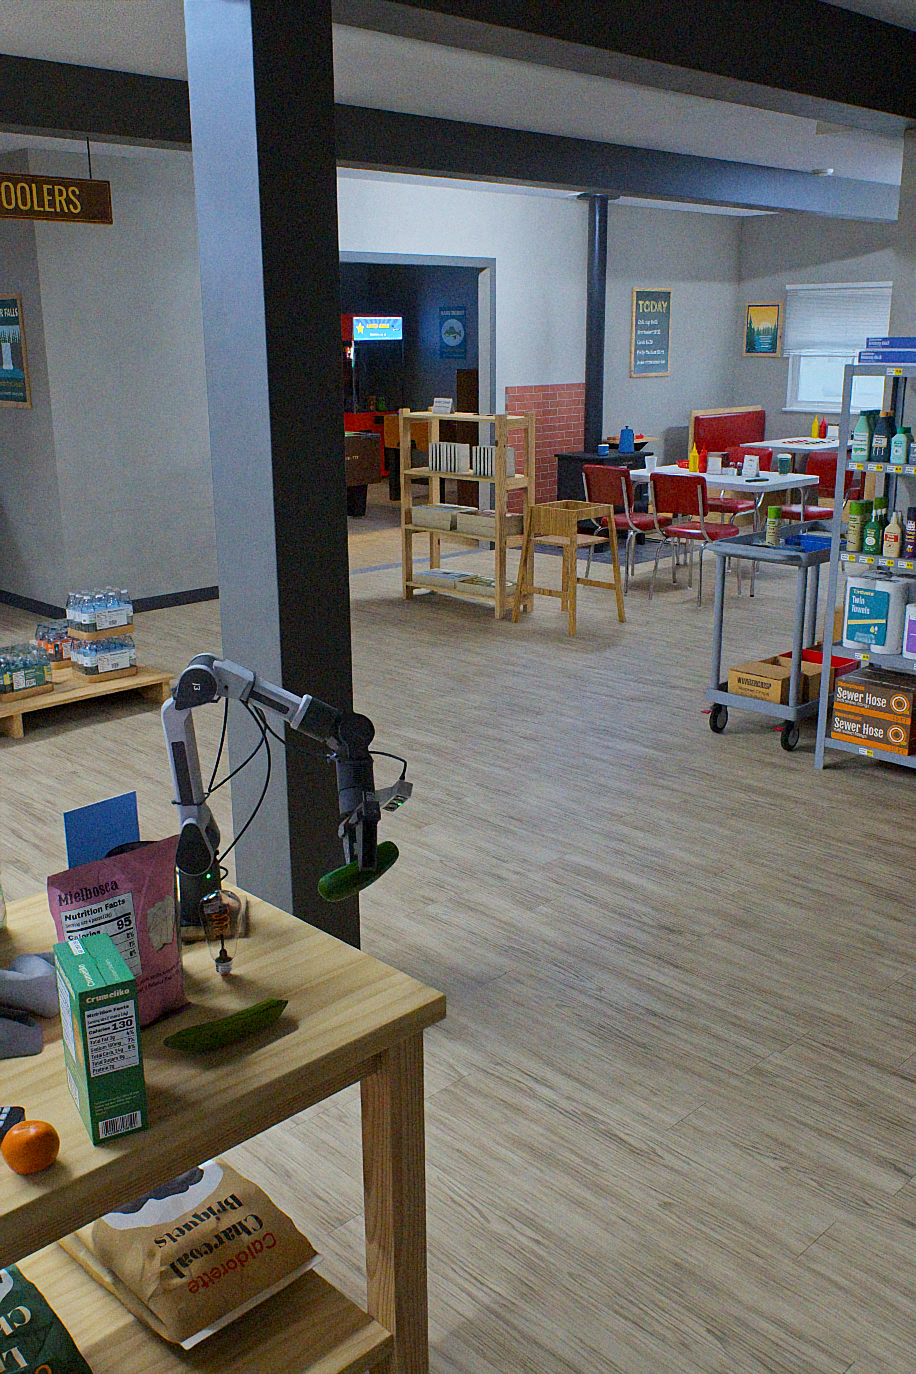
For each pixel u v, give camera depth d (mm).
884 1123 2867
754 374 12089
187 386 8082
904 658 4820
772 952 3655
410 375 15484
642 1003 3385
